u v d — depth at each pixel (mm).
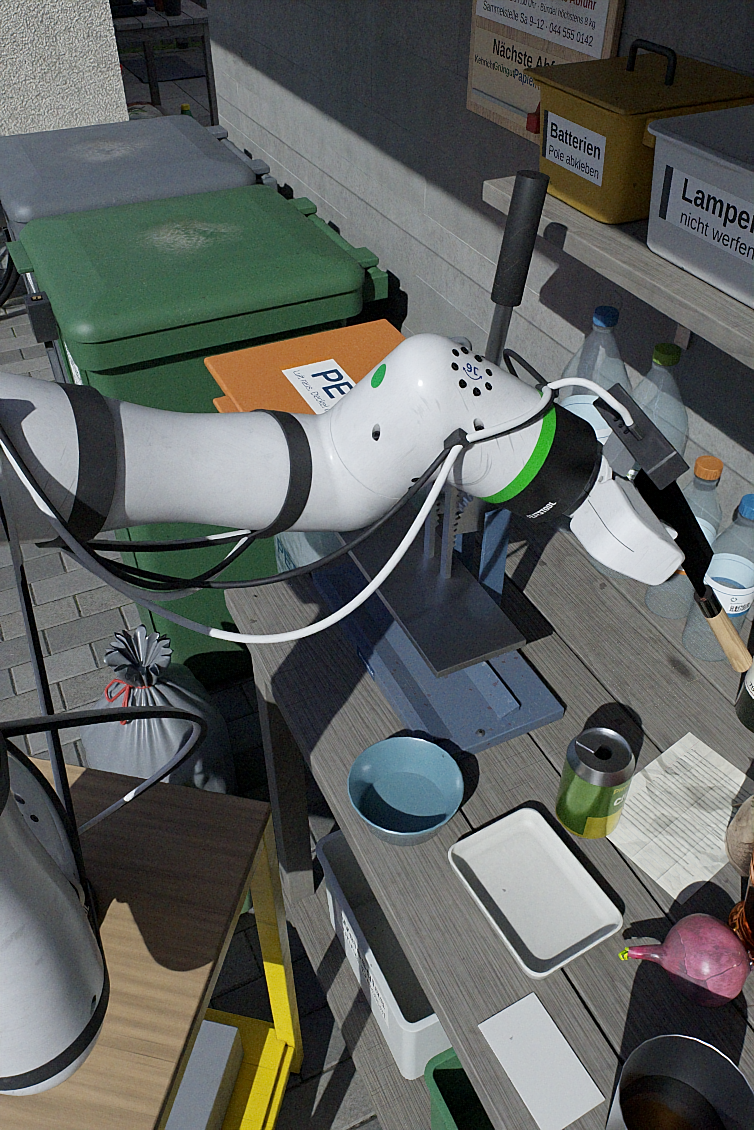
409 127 1614
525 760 1003
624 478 847
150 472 660
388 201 1773
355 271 1623
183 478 682
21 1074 653
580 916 863
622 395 815
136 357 1527
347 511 783
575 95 871
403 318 1862
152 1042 862
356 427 728
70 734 2102
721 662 1114
